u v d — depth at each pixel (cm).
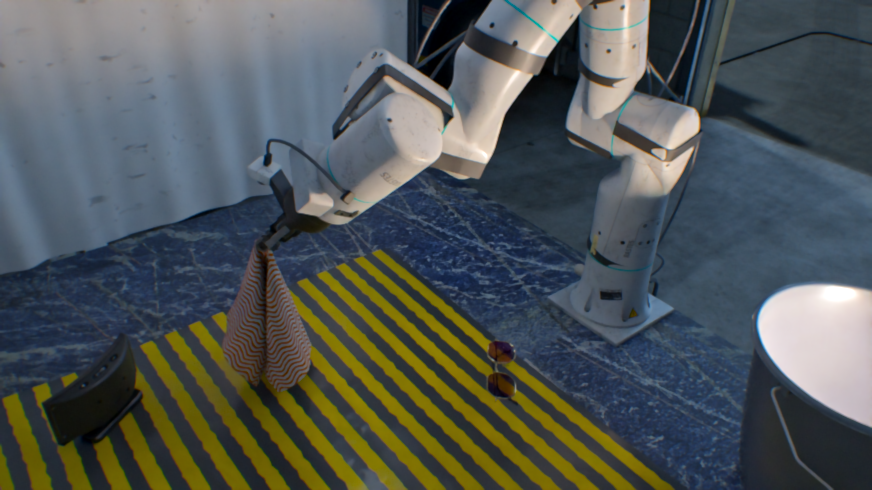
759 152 393.1
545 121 420.2
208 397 115.8
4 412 111.5
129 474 102.4
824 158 389.3
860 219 332.9
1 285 139.6
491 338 130.7
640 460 107.6
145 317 132.7
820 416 82.0
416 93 91.0
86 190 145.9
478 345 128.9
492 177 356.9
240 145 164.5
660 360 127.1
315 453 106.8
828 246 311.5
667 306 138.8
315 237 158.1
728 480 105.0
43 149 136.7
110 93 139.9
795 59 540.0
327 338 129.2
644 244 124.8
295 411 113.9
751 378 95.0
